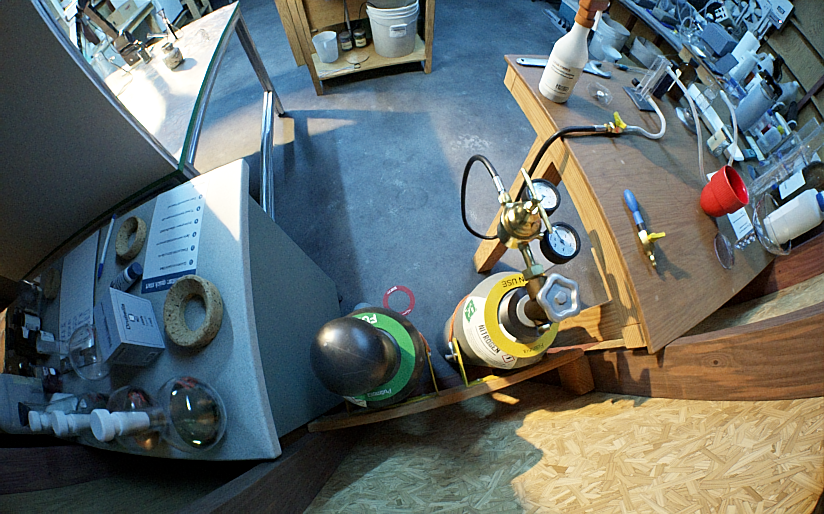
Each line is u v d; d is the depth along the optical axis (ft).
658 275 1.159
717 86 1.990
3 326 1.080
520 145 4.883
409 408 1.737
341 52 5.224
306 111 5.204
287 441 2.708
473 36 6.044
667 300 1.120
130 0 3.263
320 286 2.989
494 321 1.458
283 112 5.113
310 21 4.553
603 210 1.262
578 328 1.851
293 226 4.438
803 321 0.318
